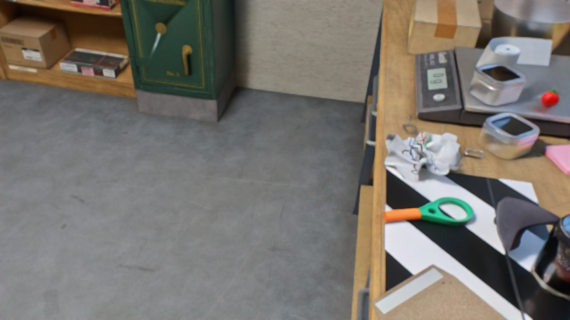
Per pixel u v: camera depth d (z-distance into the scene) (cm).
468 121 105.8
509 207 77.5
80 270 186.6
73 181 225.0
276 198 221.9
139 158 240.0
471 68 116.7
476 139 103.4
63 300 176.4
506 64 110.6
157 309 174.5
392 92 117.4
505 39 117.5
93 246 195.8
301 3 261.9
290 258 194.9
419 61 125.1
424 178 92.3
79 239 198.3
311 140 258.4
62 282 182.2
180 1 228.9
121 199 217.1
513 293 72.8
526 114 102.2
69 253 192.7
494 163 97.2
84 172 230.2
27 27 279.0
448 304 70.4
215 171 234.9
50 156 238.2
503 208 78.9
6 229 201.2
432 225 82.7
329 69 281.5
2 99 274.3
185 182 227.7
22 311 172.7
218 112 265.4
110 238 199.3
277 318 173.6
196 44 240.4
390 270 74.8
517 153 97.6
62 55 292.9
